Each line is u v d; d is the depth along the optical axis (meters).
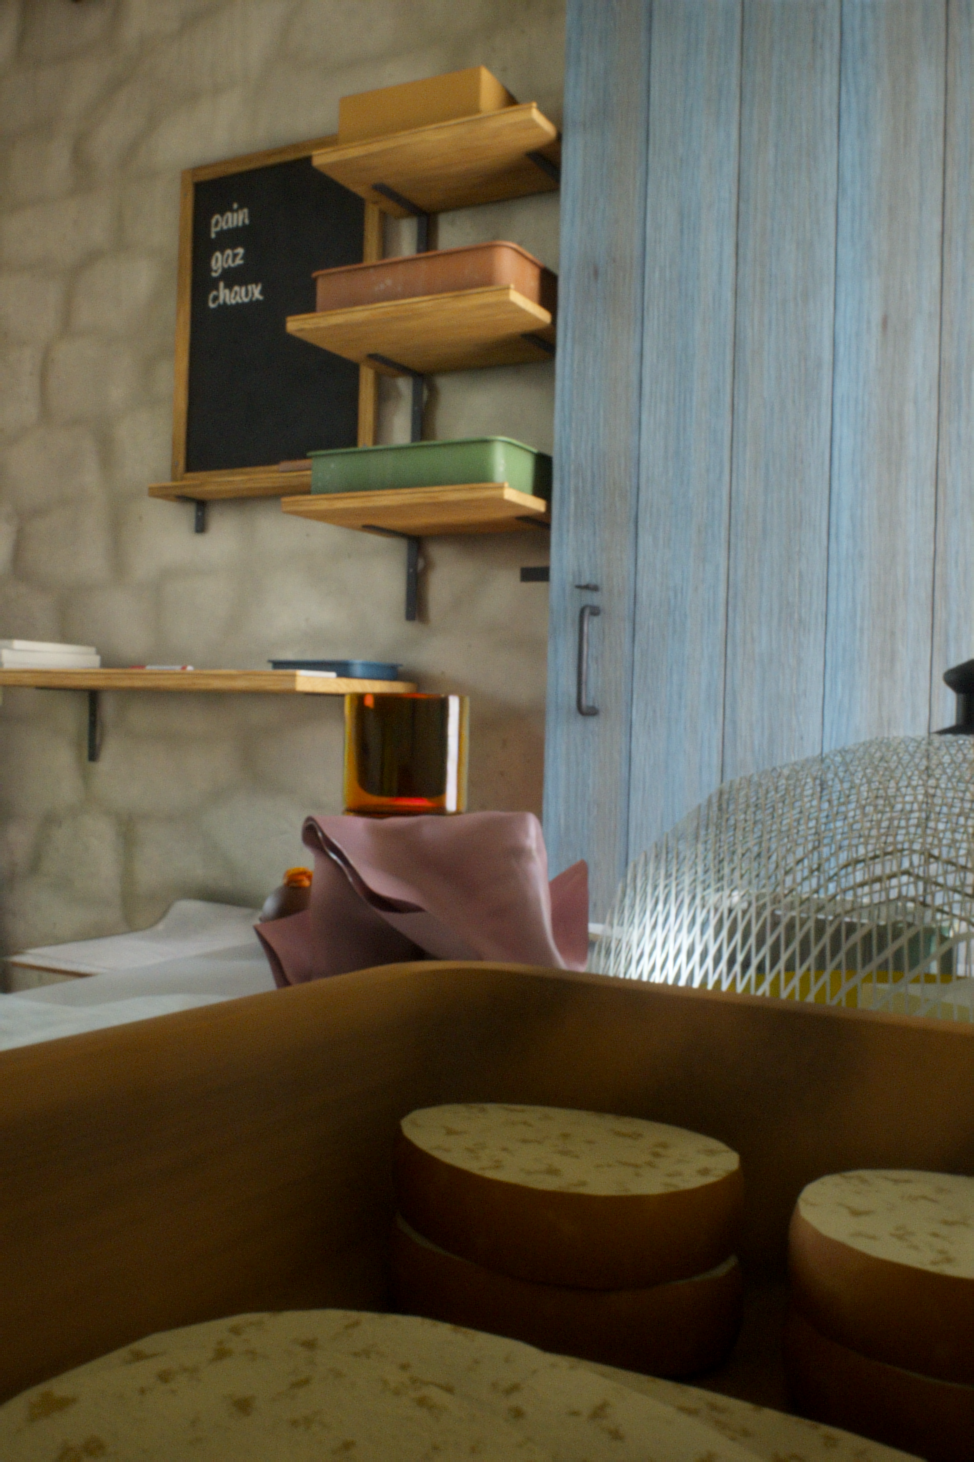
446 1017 0.297
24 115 2.635
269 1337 0.162
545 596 2.055
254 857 2.339
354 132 1.980
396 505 1.845
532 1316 0.223
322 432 2.251
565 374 1.845
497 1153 0.241
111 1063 0.212
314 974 0.508
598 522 1.820
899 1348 0.194
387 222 2.207
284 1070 0.250
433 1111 0.266
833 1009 0.268
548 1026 0.293
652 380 1.781
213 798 2.395
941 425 1.596
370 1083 0.274
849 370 1.651
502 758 2.095
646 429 1.785
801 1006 0.270
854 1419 0.197
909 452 1.615
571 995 0.291
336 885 0.527
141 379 2.488
